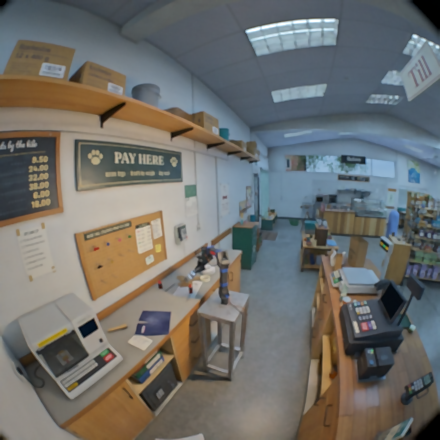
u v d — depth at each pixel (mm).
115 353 824
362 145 6272
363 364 517
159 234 1819
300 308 2427
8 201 583
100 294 1187
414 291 500
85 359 687
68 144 911
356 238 1642
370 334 635
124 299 1413
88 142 1032
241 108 3634
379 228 4777
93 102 859
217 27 1217
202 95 2439
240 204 4342
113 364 760
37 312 654
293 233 6346
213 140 2420
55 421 261
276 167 8523
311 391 1003
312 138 6776
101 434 427
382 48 845
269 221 6873
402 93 1697
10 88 325
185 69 1962
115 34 916
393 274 2290
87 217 1119
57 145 824
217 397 1208
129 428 633
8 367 264
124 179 1380
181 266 2200
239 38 1419
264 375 1413
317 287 2184
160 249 1841
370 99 2557
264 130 4916
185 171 2215
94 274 1151
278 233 6456
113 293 1326
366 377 464
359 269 1423
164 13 808
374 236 4955
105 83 802
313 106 3478
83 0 390
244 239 3812
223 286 1396
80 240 1053
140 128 1485
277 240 5713
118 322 1177
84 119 976
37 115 651
